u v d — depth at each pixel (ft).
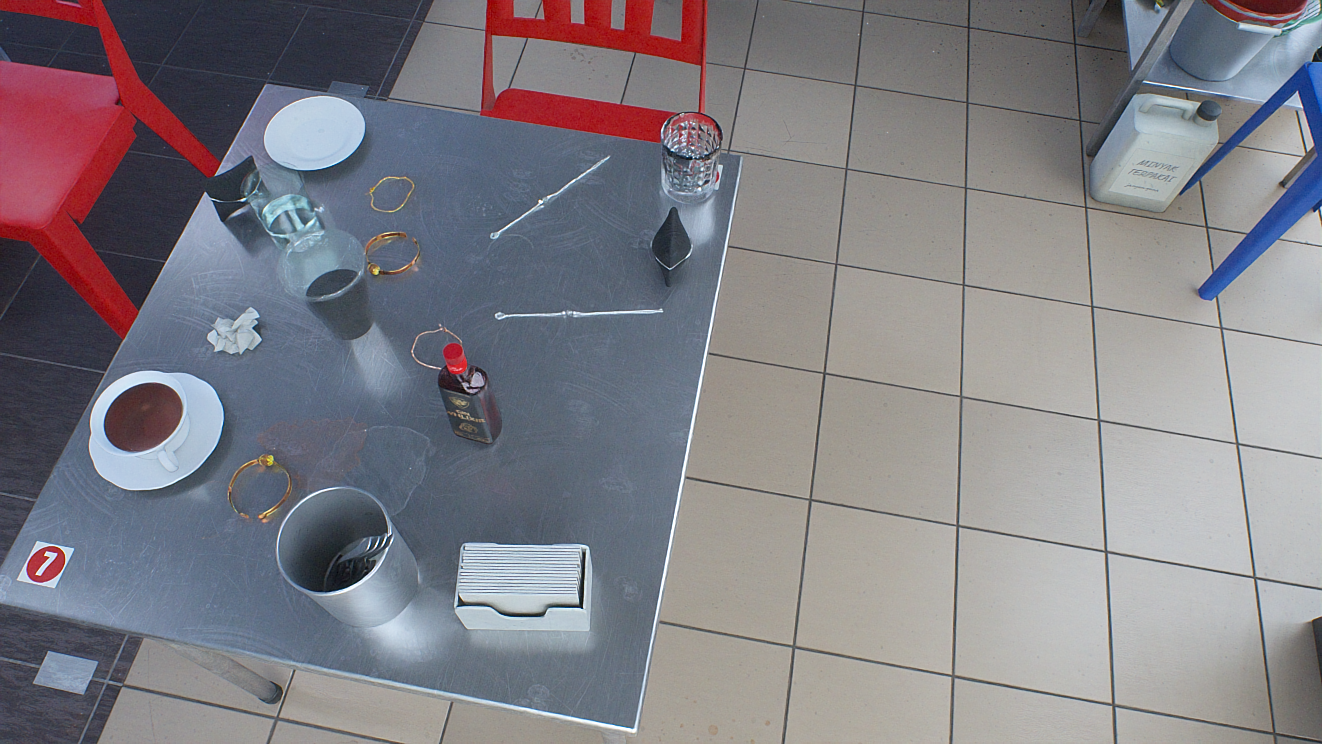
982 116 7.779
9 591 3.145
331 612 2.978
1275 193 7.460
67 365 6.366
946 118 7.753
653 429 3.524
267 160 4.126
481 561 2.895
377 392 3.568
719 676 5.463
